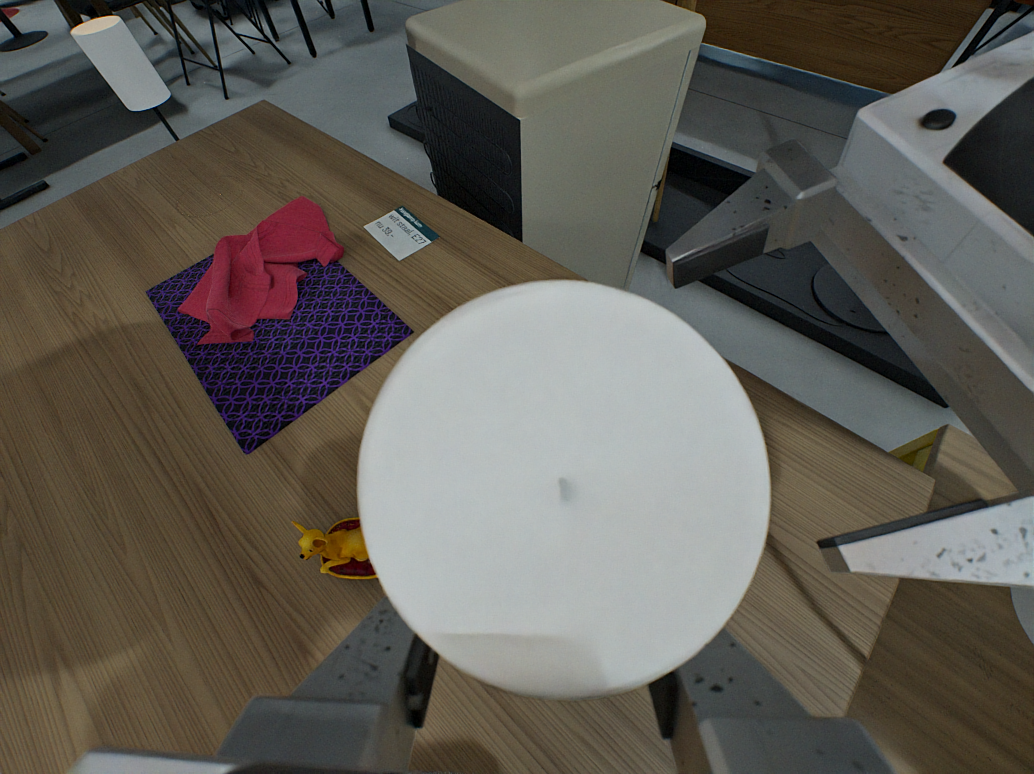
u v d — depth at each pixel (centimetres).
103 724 32.4
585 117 68.3
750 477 6.5
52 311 58.0
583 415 6.7
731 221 12.8
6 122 215.4
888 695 39.0
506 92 60.7
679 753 7.0
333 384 48.2
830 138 190.3
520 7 74.7
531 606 6.4
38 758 31.4
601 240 97.5
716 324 137.6
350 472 42.6
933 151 9.5
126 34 108.1
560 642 6.4
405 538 6.6
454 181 94.5
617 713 31.1
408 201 66.1
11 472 44.9
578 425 6.7
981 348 9.3
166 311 56.2
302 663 34.0
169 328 54.5
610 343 6.9
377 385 48.1
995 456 10.6
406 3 317.7
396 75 250.6
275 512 40.9
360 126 220.4
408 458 6.8
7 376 52.2
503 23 71.1
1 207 200.1
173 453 45.0
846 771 5.2
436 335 7.0
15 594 38.0
